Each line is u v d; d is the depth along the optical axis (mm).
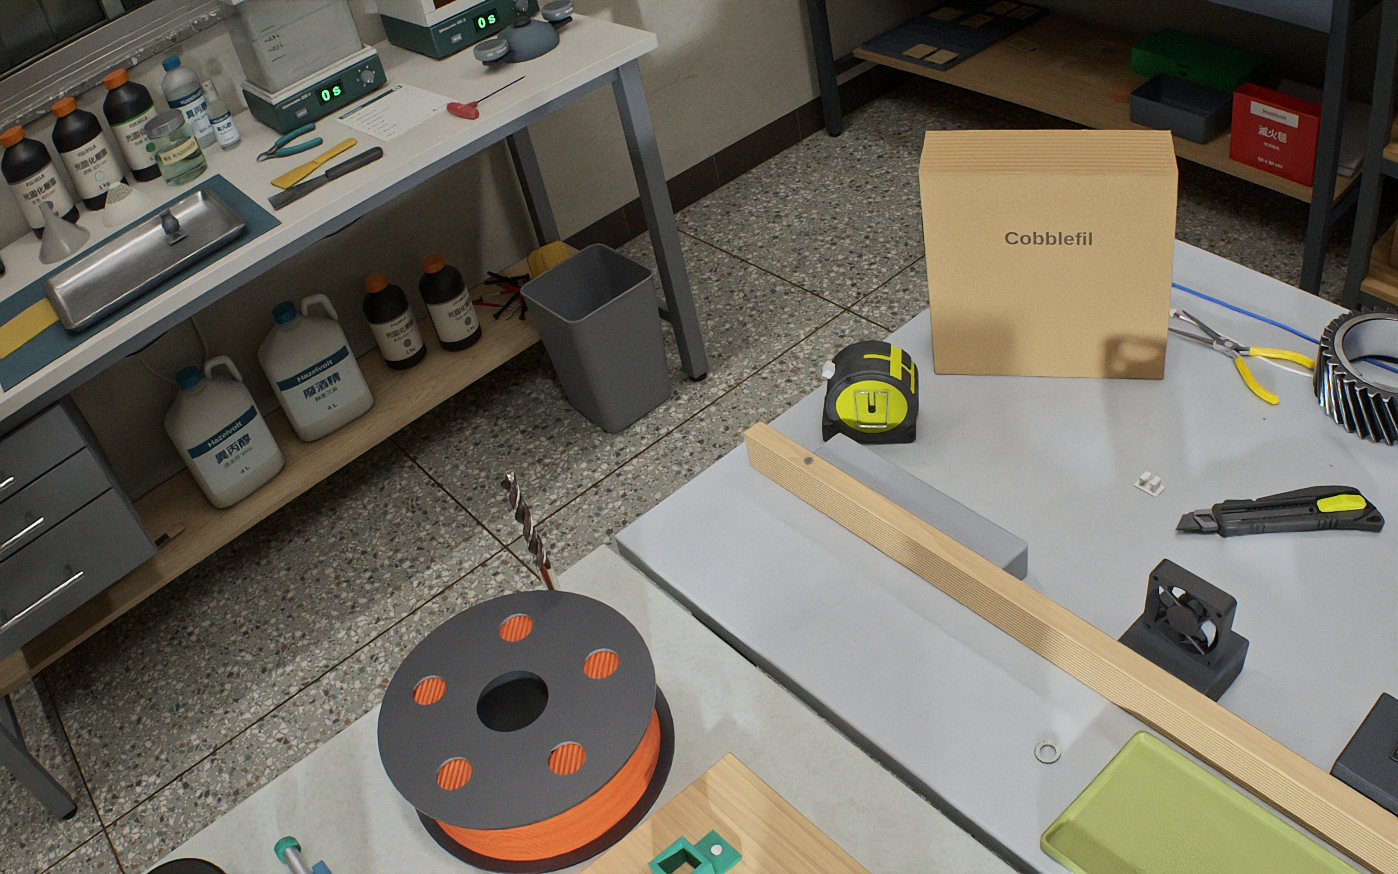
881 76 3170
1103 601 809
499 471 2280
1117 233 885
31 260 1771
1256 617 766
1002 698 767
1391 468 837
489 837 724
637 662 772
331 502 2311
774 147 3025
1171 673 710
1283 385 934
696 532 947
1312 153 2062
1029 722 748
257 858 778
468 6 1981
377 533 2211
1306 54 2424
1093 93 2551
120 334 1509
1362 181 1892
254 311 2274
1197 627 694
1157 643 730
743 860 705
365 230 2365
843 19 2981
